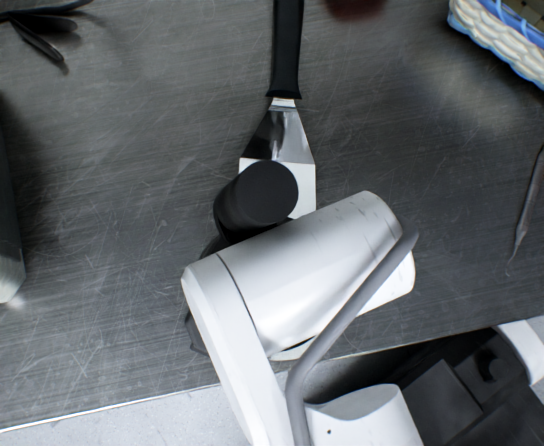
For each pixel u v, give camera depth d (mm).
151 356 734
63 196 749
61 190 750
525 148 791
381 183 775
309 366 399
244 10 789
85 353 730
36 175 750
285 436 404
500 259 773
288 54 754
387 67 792
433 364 1425
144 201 754
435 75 795
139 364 732
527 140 792
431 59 797
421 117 787
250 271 413
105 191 753
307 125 777
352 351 749
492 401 1413
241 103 775
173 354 736
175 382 732
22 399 720
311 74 785
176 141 765
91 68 769
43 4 775
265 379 405
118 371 730
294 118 754
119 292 740
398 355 1614
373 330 753
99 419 1551
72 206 749
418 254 767
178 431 1559
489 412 1427
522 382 1432
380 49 794
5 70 762
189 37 781
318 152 774
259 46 785
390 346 753
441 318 760
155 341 736
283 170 417
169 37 779
